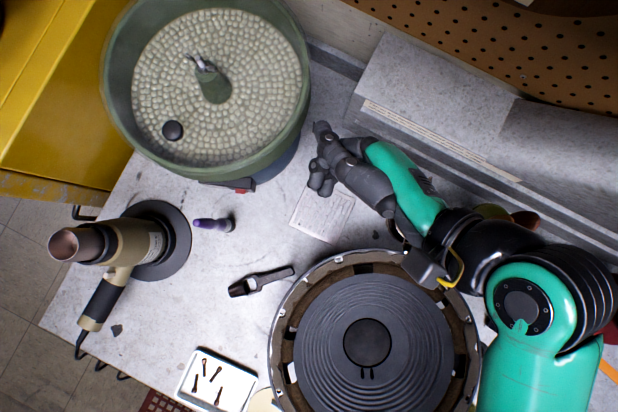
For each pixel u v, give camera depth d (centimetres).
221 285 66.9
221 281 67.0
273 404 63.2
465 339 53.3
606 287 25.5
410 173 36.7
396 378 56.7
